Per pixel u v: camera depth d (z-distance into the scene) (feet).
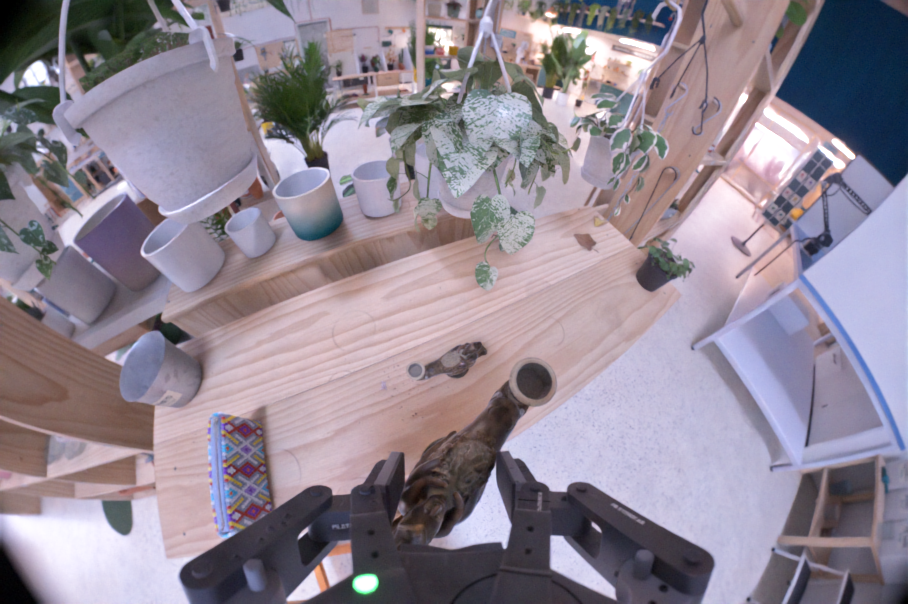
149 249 0.872
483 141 0.636
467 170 0.624
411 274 1.669
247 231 1.206
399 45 16.056
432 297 1.571
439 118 0.662
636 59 16.328
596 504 0.198
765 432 2.883
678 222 2.936
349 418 1.070
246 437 0.801
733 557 1.533
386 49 11.208
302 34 11.577
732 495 2.252
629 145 1.114
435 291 1.602
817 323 5.231
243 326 1.268
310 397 1.098
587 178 1.472
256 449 0.831
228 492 0.542
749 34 0.658
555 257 1.913
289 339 1.274
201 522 0.545
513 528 0.164
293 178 1.391
